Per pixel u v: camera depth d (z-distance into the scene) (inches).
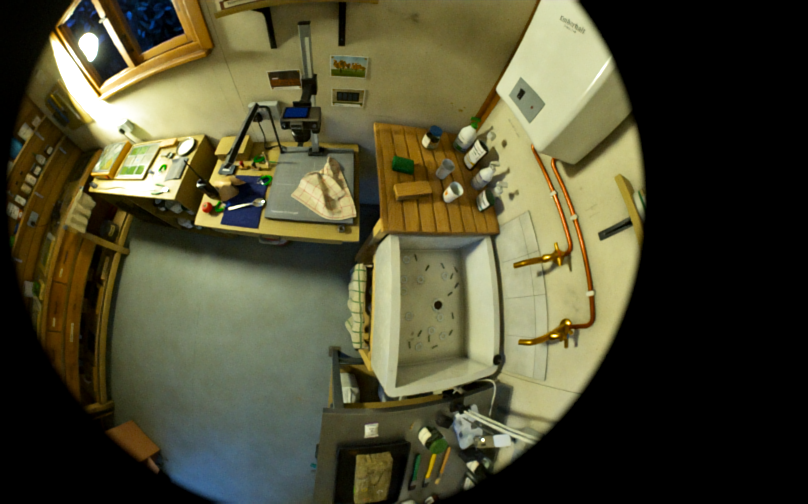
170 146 38.13
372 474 8.30
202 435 27.34
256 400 37.28
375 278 31.68
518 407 8.55
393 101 29.93
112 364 33.17
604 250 6.05
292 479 21.19
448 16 15.29
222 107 32.97
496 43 15.84
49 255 20.52
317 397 38.54
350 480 8.70
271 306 52.00
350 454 11.36
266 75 27.11
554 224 13.47
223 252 59.85
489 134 22.22
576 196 10.35
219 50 22.26
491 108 24.98
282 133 39.56
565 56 5.35
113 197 40.71
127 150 39.07
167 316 48.00
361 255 47.79
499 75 20.00
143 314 46.98
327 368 43.09
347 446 11.95
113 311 45.07
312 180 34.07
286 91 30.04
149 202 44.12
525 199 18.86
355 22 18.90
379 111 32.35
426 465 8.73
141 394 30.37
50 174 27.38
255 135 40.46
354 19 18.53
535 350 10.99
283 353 45.27
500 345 17.46
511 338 15.78
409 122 33.54
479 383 17.86
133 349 39.31
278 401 37.58
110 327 41.31
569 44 4.47
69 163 36.43
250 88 29.35
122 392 27.87
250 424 32.58
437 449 8.48
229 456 24.26
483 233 24.01
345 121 35.45
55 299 18.99
